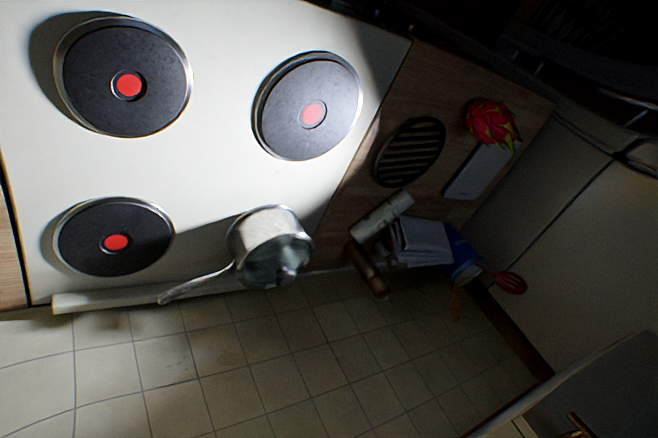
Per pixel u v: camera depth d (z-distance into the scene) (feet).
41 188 1.552
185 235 2.174
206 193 2.018
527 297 3.510
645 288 2.759
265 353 2.441
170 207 1.975
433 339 3.175
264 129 1.858
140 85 1.434
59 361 1.884
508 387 3.082
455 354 3.142
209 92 1.616
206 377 2.164
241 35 1.499
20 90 1.277
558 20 6.673
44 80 1.281
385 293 2.835
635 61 9.048
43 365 1.846
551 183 3.286
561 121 3.210
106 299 2.125
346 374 2.567
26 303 1.980
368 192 2.716
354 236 2.866
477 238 3.952
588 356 2.626
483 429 2.181
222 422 2.005
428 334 3.198
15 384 1.764
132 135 1.564
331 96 1.900
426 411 2.587
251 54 1.578
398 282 3.576
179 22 1.350
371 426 2.340
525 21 6.279
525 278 3.525
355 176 2.511
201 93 1.602
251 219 2.232
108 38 1.254
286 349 2.527
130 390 1.927
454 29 4.068
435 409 2.629
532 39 5.790
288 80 1.722
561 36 7.044
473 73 2.304
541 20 6.460
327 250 3.044
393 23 3.585
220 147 1.847
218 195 2.068
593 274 3.009
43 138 1.412
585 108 3.035
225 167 1.950
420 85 2.175
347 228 2.940
